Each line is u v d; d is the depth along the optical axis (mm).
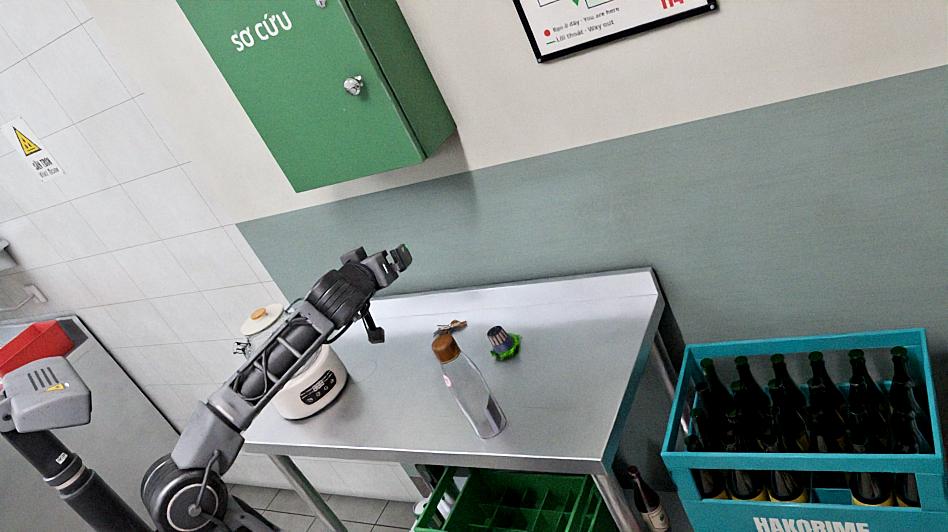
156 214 2049
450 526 1863
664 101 1221
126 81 1750
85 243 2316
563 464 1190
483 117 1391
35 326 2731
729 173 1254
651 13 1131
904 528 1117
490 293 1646
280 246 1904
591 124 1305
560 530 1804
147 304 2396
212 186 1865
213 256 2062
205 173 1844
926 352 1171
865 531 1153
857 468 1078
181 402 2765
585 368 1349
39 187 2220
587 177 1379
